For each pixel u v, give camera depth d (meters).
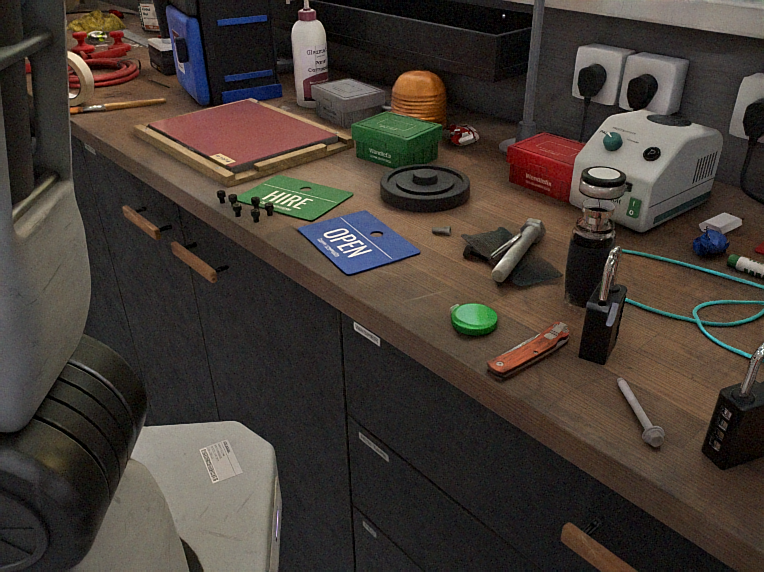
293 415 1.093
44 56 0.320
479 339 0.712
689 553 0.563
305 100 1.397
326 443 1.035
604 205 0.716
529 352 0.672
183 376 1.478
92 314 1.934
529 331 0.723
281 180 1.076
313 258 0.865
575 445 0.596
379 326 0.768
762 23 0.882
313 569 1.295
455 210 0.980
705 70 1.012
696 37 1.005
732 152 1.026
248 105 1.352
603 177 0.674
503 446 0.701
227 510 0.583
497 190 1.038
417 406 0.799
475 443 0.737
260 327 1.063
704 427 0.597
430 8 1.372
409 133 1.090
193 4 1.310
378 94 1.294
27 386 0.334
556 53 1.193
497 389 0.649
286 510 1.288
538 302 0.771
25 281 0.310
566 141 1.048
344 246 0.885
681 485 0.541
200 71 1.374
